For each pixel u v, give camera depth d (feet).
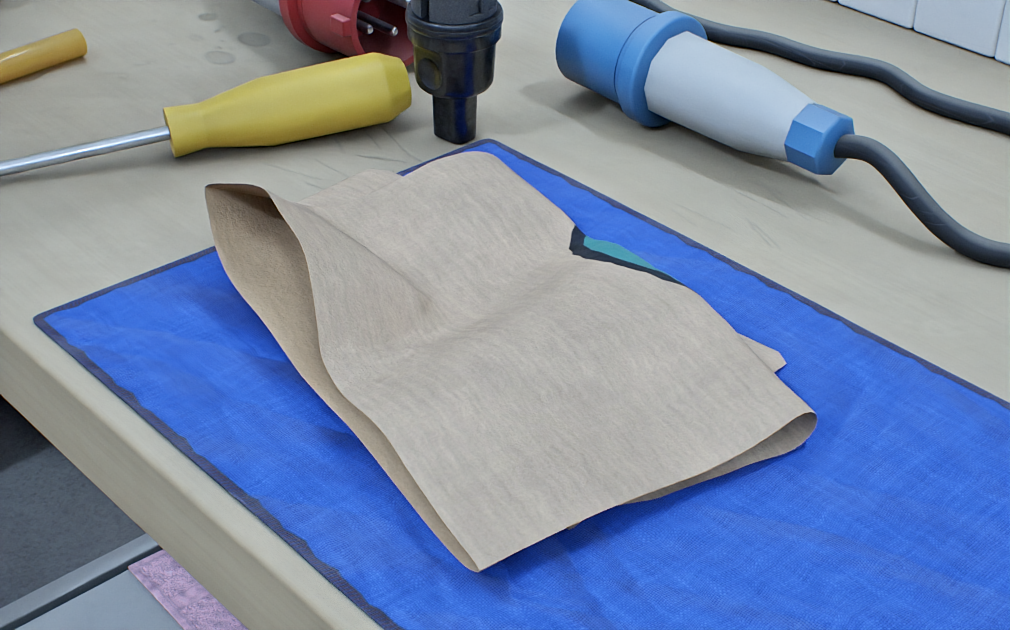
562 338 1.588
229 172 2.054
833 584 1.389
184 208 1.968
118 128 2.160
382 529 1.444
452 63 2.030
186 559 1.559
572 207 1.979
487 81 2.074
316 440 1.556
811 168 1.976
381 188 1.930
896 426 1.593
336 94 2.083
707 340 1.600
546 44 2.440
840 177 2.072
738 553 1.423
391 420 1.475
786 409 1.520
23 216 1.943
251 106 2.057
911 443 1.569
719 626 1.343
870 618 1.353
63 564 5.639
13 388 1.779
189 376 1.647
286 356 1.682
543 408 1.512
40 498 5.954
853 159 2.118
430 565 1.403
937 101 2.227
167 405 1.602
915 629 1.342
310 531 1.438
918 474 1.526
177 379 1.642
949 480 1.519
